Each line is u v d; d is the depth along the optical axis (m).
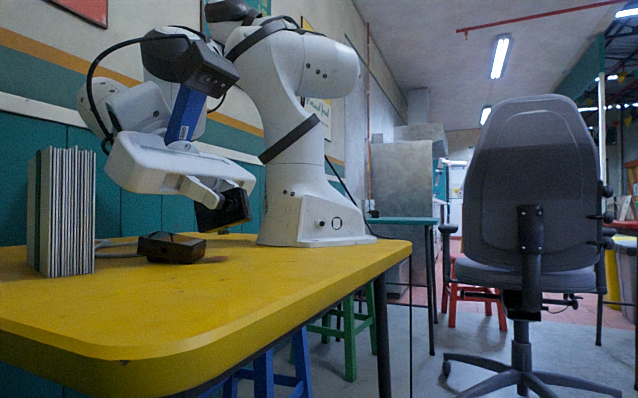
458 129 8.446
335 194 0.610
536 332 2.143
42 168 0.336
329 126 2.601
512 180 1.169
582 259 1.130
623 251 2.328
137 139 0.390
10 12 0.776
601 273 1.307
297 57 0.584
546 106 1.106
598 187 1.106
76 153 0.325
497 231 1.210
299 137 0.580
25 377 0.787
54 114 0.840
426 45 4.093
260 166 1.709
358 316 1.856
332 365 1.693
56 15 0.864
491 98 6.066
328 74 0.612
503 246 1.202
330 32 2.671
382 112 4.376
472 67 4.732
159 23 1.159
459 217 8.415
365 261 0.406
